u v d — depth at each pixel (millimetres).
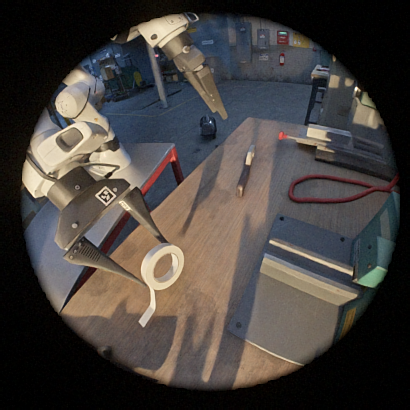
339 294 227
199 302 299
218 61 5572
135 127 3484
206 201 477
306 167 538
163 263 360
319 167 532
